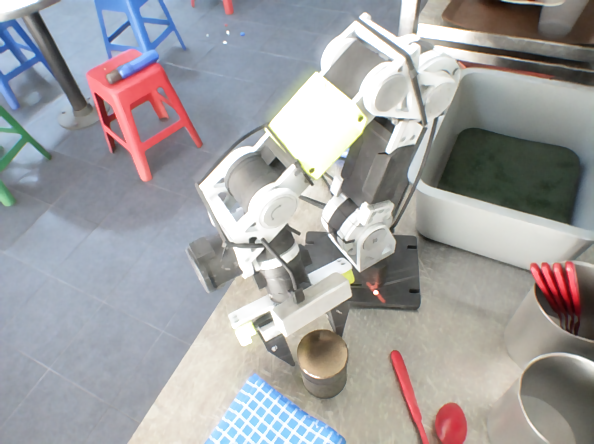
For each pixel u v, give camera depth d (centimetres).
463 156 80.1
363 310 66.6
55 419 150.1
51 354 165.0
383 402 58.3
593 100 72.3
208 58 278.7
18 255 196.1
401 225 75.4
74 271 187.5
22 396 156.2
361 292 67.3
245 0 321.2
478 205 60.0
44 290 183.1
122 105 190.0
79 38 312.3
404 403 57.9
